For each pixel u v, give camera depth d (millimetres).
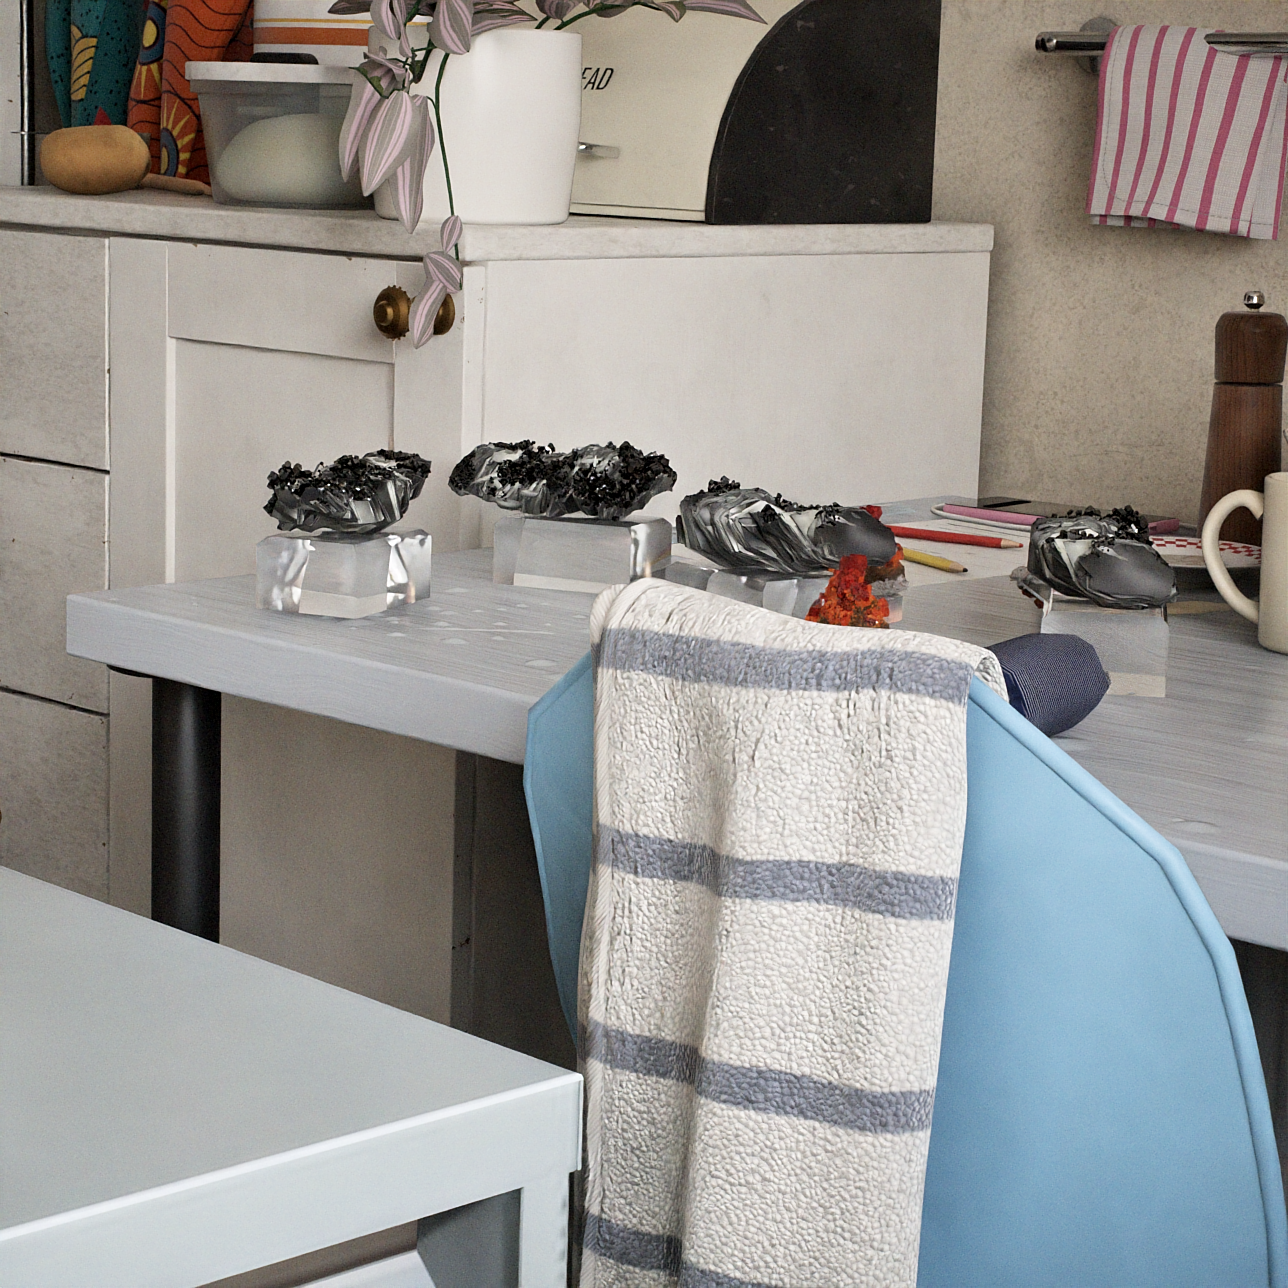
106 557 2297
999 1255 1221
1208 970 1127
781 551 1597
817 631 1170
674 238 2122
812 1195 1167
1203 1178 1164
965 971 1181
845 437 2298
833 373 2277
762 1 2257
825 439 2281
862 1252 1161
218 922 1759
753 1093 1172
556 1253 1230
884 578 1690
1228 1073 1143
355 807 2136
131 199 2308
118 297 2251
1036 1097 1183
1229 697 1524
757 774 1165
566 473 1795
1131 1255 1192
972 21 2407
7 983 1321
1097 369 2359
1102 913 1139
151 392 2235
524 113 2022
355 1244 1237
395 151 1829
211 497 2212
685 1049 1233
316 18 2474
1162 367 2317
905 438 2352
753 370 2209
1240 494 1672
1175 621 1754
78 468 2321
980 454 2447
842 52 2247
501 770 2077
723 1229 1180
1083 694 1395
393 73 1865
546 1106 1210
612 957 1249
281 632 1623
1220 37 2174
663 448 2150
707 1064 1184
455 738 1507
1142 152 2214
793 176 2227
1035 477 2411
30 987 1316
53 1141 1123
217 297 2170
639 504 1785
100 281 2264
